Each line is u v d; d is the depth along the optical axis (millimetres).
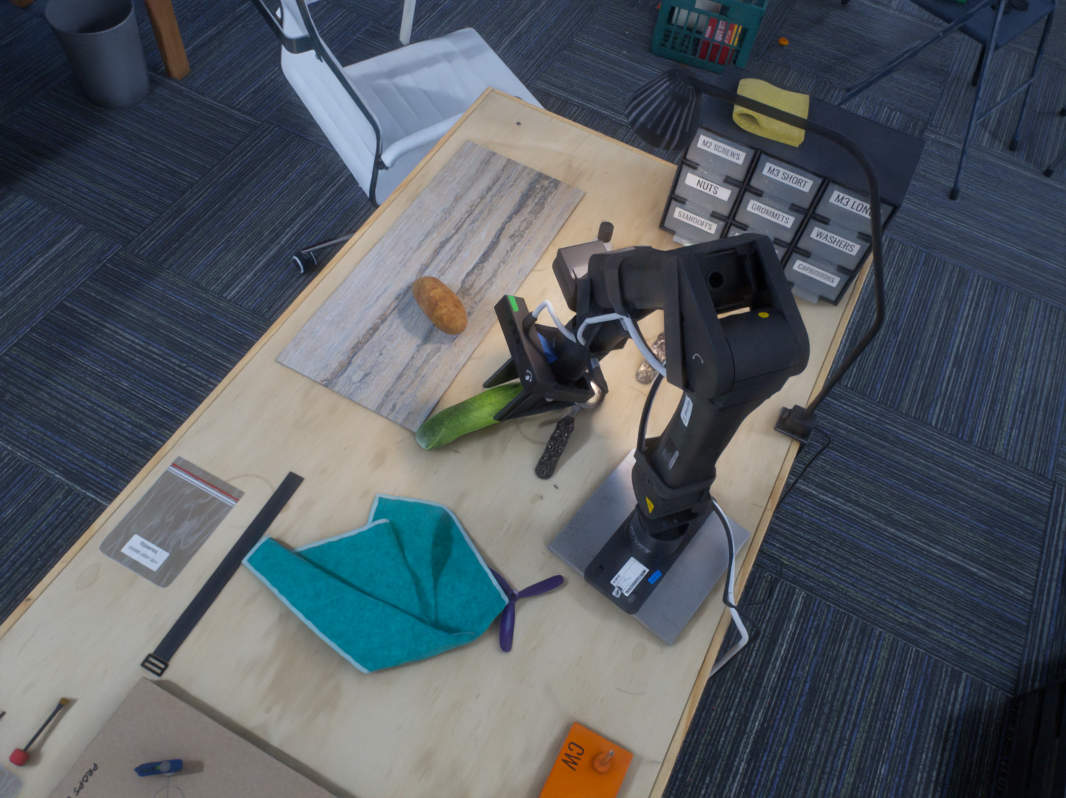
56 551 1822
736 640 1857
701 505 934
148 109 2573
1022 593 1981
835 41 3097
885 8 3244
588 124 2724
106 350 2103
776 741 1750
